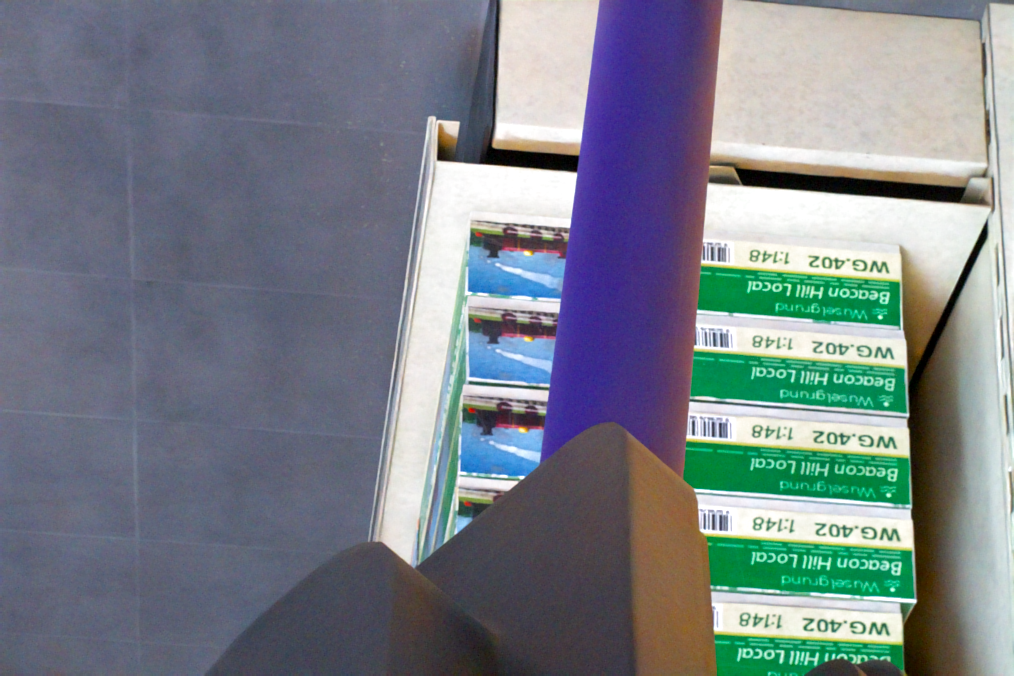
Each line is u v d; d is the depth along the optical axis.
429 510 1.969
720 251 1.779
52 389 2.292
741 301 1.764
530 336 1.736
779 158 1.772
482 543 0.143
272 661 0.134
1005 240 1.727
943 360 1.875
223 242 2.089
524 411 1.710
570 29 1.789
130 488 2.442
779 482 1.706
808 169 1.782
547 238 1.770
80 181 2.023
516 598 0.136
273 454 2.379
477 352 1.728
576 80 1.771
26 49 1.885
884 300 1.775
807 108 1.779
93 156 1.994
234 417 2.324
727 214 1.772
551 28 1.787
